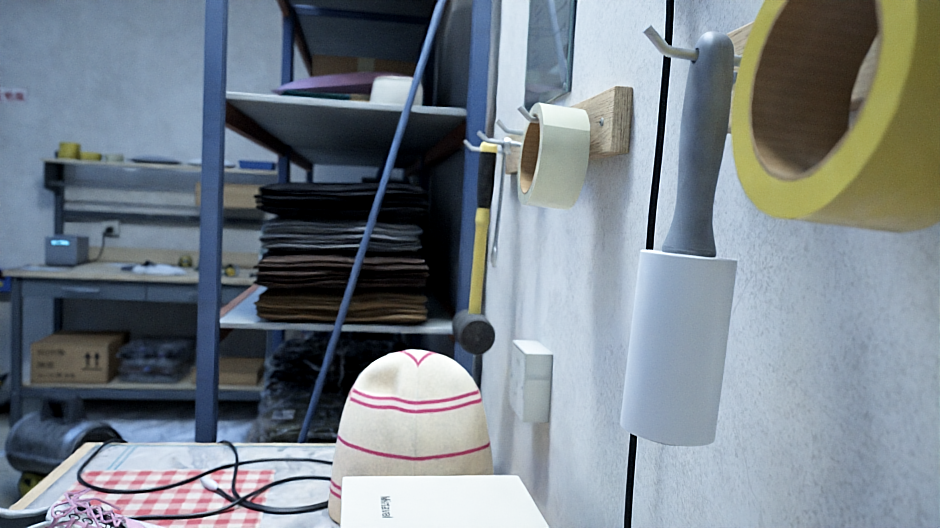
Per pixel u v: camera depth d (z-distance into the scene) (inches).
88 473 42.18
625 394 16.19
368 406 36.93
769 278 16.92
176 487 40.83
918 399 12.29
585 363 30.34
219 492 40.00
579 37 33.16
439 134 70.50
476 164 53.55
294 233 54.94
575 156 26.79
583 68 32.34
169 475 42.50
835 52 12.06
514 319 44.60
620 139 26.15
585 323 30.56
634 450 22.88
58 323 162.60
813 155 11.97
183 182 166.89
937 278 11.99
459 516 28.48
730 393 18.47
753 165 11.83
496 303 50.71
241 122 61.21
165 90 164.74
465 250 53.95
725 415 18.68
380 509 28.75
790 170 11.47
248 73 166.96
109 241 165.68
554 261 35.88
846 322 14.18
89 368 147.73
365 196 54.98
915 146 9.03
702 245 15.51
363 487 30.88
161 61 164.12
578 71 33.10
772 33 11.80
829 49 12.02
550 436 35.30
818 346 15.02
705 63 15.34
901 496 12.58
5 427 145.32
